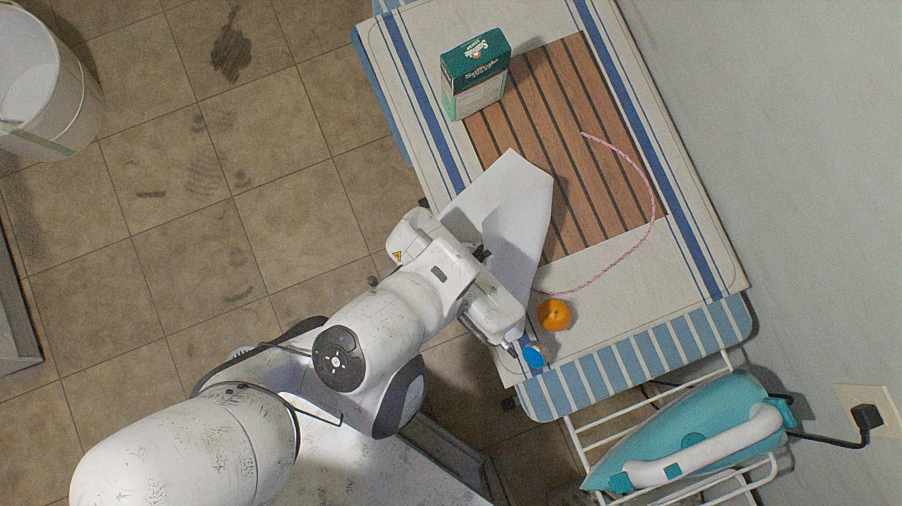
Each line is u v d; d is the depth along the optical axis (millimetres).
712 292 1067
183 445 527
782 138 851
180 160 2040
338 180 2027
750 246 1039
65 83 1817
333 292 1979
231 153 2042
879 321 807
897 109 654
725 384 1020
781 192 900
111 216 2017
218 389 623
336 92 2067
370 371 716
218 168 2035
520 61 1124
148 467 501
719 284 1069
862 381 890
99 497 492
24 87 2071
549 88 1117
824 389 992
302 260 1993
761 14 796
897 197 699
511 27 1134
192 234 2007
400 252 895
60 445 1922
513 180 1076
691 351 1056
